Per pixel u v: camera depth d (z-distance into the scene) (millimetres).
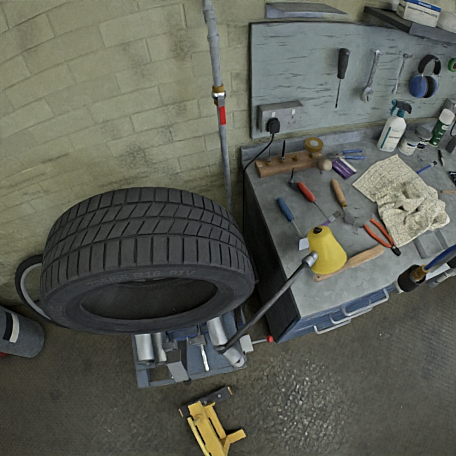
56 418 1158
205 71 680
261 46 634
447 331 1340
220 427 1154
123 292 953
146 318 938
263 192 911
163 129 811
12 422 1090
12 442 1005
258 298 1597
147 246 465
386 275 712
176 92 713
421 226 746
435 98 912
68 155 772
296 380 1306
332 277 724
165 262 467
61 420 1155
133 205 510
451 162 977
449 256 355
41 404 1198
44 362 1363
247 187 1083
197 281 1013
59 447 1049
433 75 800
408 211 799
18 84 516
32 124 631
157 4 487
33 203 885
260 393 1279
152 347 909
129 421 1191
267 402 1248
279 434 1140
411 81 797
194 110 783
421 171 936
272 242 817
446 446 921
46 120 641
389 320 1443
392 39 656
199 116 807
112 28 503
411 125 1035
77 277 433
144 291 999
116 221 487
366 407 1170
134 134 794
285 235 811
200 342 954
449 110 901
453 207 835
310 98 822
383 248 726
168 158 921
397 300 1509
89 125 712
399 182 893
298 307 683
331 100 845
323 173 951
